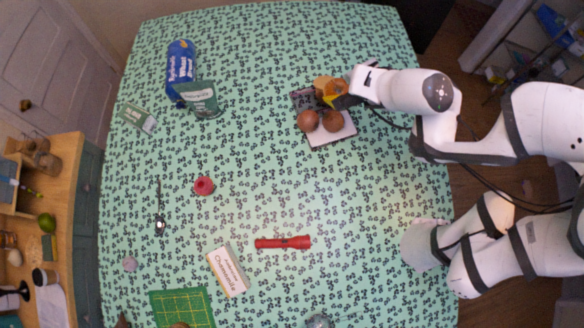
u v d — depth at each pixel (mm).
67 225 640
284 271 742
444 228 570
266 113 888
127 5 1201
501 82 1678
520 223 323
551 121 205
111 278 714
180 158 841
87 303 692
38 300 539
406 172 831
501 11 1216
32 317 512
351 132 862
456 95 419
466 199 1583
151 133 865
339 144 858
